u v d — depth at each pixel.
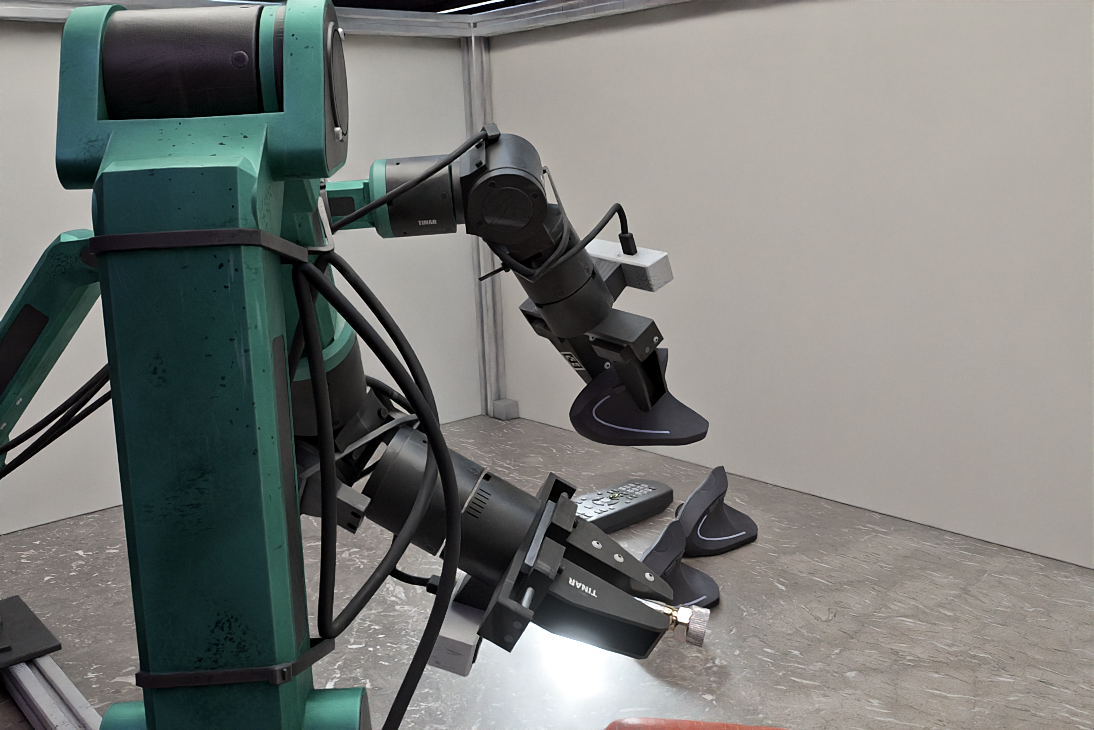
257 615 0.336
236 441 0.328
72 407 0.721
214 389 0.326
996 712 0.723
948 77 0.974
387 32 1.370
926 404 1.049
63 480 1.197
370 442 0.578
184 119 0.344
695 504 1.016
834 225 1.096
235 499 0.331
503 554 0.558
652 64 1.252
